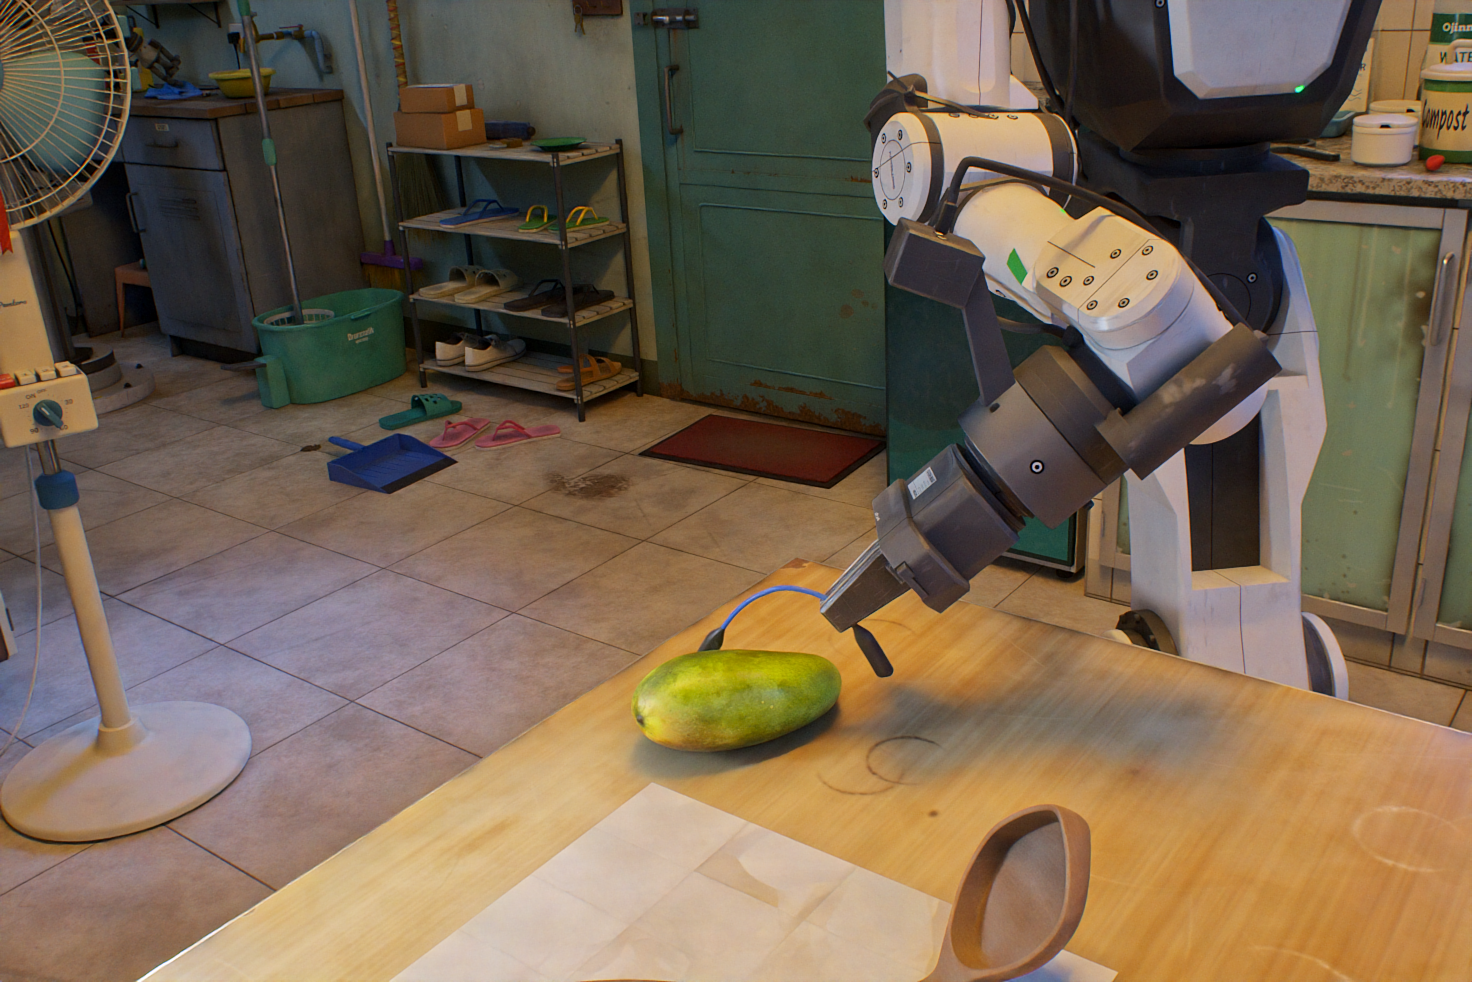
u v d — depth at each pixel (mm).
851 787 816
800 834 776
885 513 828
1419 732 837
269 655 2603
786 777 829
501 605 2749
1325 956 664
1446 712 2206
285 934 720
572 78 3745
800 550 2916
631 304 3848
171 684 2518
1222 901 705
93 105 1898
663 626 2627
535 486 3345
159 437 3848
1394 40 2501
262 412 4012
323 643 2637
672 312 3805
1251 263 1093
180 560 3042
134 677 2551
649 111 3616
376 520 3197
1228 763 818
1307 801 779
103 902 1939
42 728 2396
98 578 2975
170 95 4420
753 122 3436
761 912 715
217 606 2814
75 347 4208
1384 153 2097
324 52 4337
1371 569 2276
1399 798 777
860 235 3356
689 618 2652
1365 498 2243
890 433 2809
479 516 3186
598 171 3801
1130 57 1010
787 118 3371
